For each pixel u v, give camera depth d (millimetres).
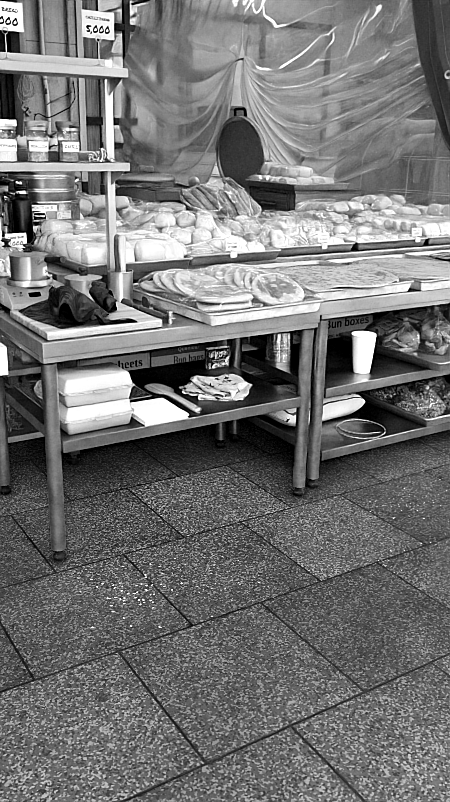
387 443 2820
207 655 1805
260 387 2586
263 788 1438
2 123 2131
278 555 2246
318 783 1451
